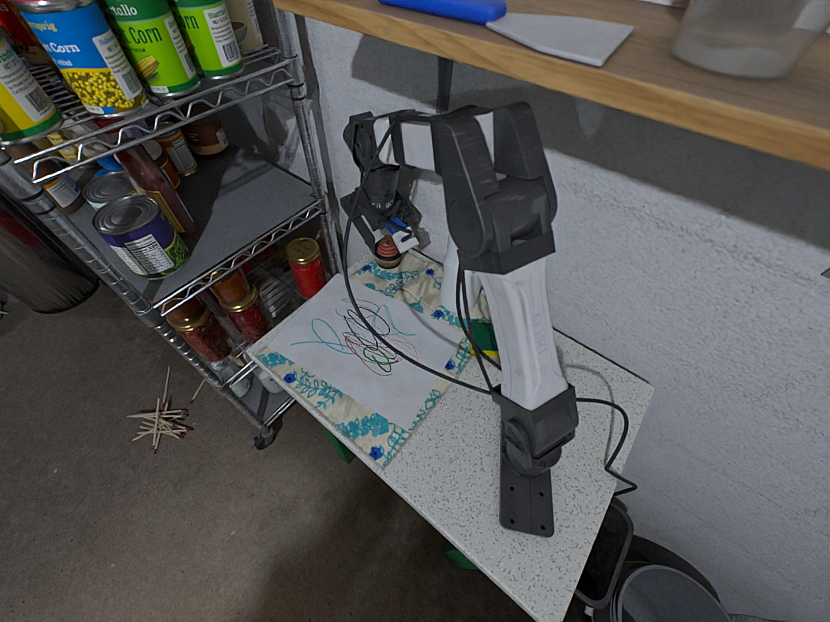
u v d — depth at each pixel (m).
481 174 0.306
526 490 0.484
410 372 0.600
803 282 0.395
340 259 1.115
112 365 1.441
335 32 0.585
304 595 1.008
